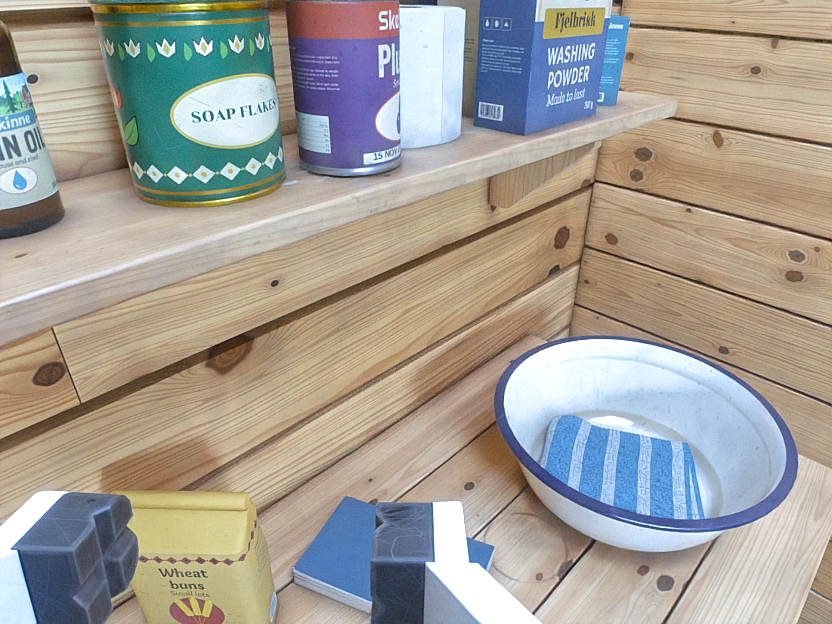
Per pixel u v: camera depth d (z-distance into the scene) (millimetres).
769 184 780
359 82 357
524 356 737
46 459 447
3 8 326
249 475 622
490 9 473
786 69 715
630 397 787
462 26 443
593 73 553
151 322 472
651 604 559
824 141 717
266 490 651
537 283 969
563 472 668
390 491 684
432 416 802
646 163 890
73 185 373
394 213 638
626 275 989
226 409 565
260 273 535
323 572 563
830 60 680
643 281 971
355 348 674
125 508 97
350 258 614
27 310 244
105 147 397
